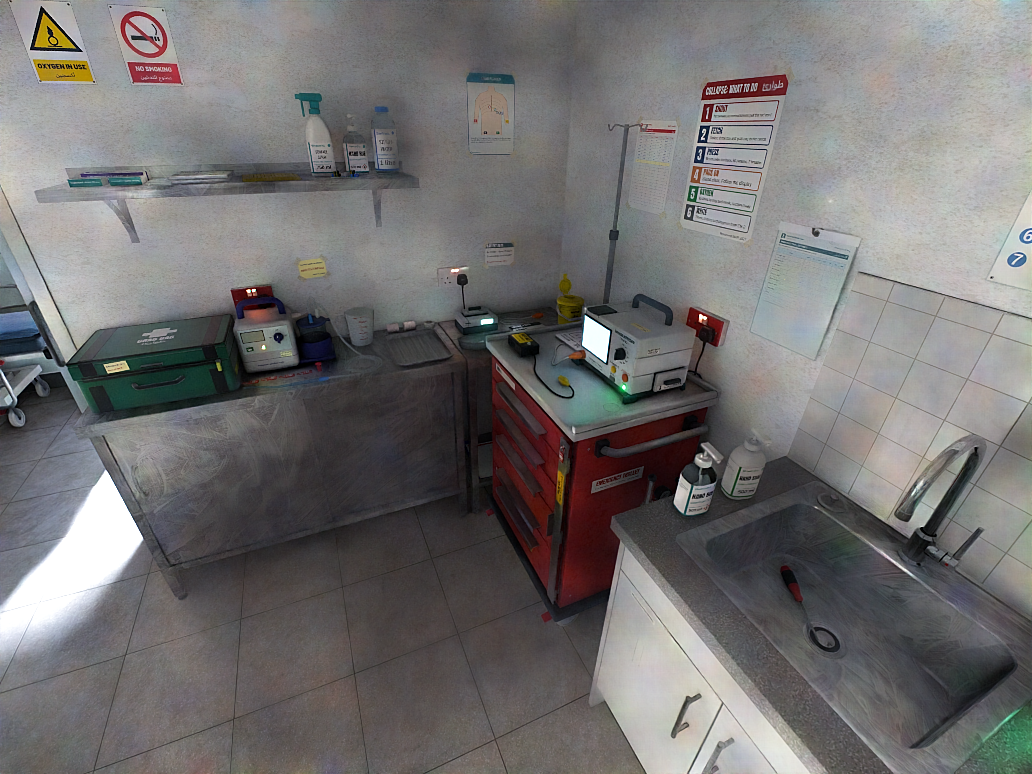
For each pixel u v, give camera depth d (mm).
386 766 1394
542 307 2428
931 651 943
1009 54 767
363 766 1392
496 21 1743
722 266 1425
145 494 1595
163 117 1482
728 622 869
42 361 3249
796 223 1182
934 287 935
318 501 1925
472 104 1843
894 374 1027
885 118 956
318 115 1544
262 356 1688
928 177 909
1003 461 874
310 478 1859
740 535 1103
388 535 2204
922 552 967
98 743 1415
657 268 1698
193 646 1703
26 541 2106
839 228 1086
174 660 1655
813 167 1115
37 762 1362
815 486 1209
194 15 1401
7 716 1467
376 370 1767
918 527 980
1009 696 746
